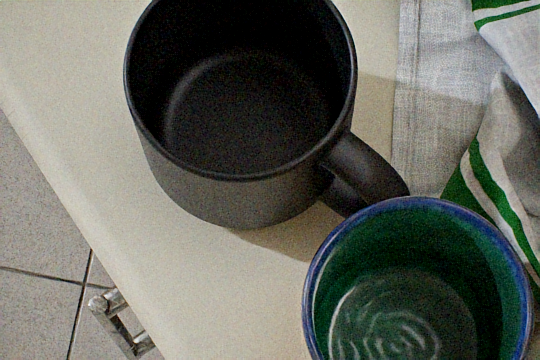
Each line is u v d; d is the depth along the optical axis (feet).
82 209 1.891
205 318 1.837
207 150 1.873
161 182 1.798
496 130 1.764
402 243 1.739
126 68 1.644
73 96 1.935
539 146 1.864
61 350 4.402
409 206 1.576
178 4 1.725
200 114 1.888
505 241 1.554
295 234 1.870
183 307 1.842
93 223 1.884
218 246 1.867
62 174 1.905
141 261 1.862
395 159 1.896
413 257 1.797
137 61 1.697
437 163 1.893
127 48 1.653
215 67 1.908
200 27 1.831
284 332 1.830
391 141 1.908
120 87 1.938
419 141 1.903
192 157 1.870
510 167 1.859
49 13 1.975
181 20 1.774
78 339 4.413
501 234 1.558
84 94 1.936
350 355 1.777
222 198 1.683
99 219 1.882
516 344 1.535
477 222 1.565
